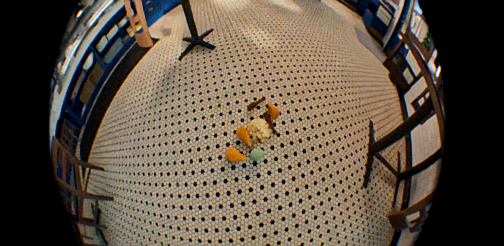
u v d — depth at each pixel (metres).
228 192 0.639
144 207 0.565
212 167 0.695
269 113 0.821
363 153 0.670
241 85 0.916
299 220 0.557
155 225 0.525
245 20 1.342
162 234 0.506
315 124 0.781
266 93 0.883
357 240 0.413
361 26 1.743
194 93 0.905
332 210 0.553
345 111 0.814
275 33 1.204
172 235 0.514
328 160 0.681
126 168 0.664
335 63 1.034
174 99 0.893
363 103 0.843
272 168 0.686
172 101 0.887
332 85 0.915
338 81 0.936
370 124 0.728
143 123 0.820
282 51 1.072
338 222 0.512
